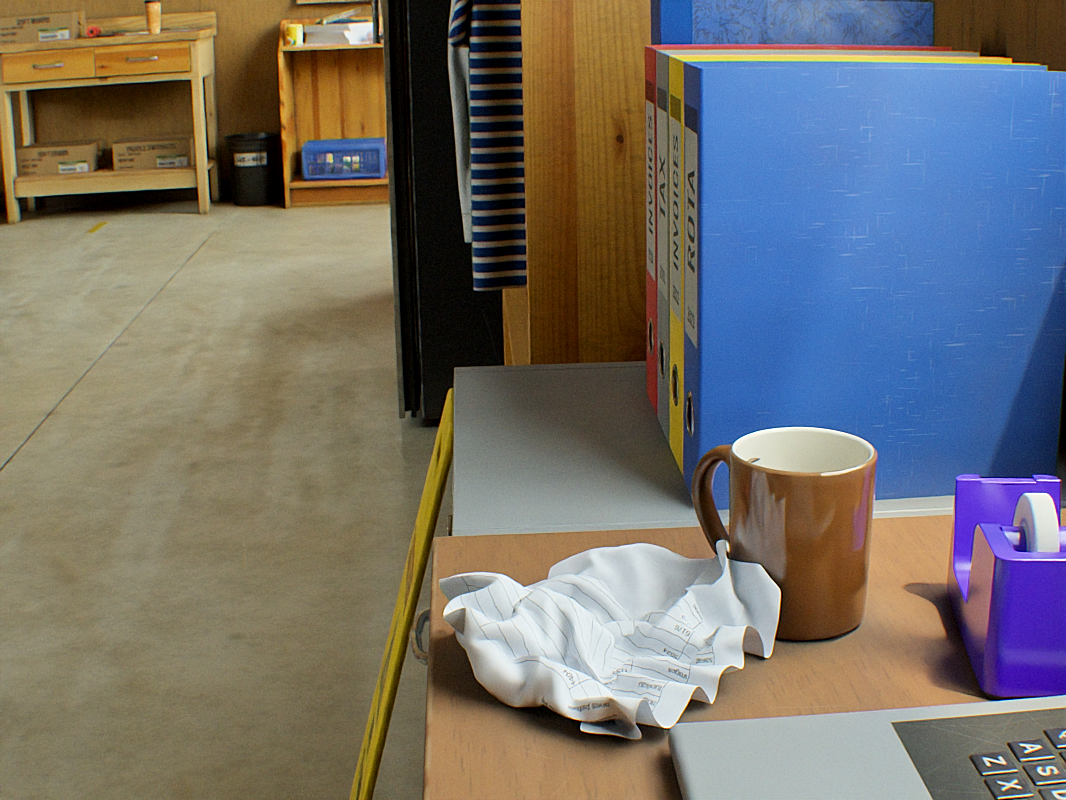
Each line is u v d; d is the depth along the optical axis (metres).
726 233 1.033
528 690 0.707
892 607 0.823
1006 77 1.020
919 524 0.943
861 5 1.301
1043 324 1.076
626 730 0.692
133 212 7.237
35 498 3.246
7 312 5.117
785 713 0.709
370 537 2.998
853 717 0.670
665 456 1.212
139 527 3.067
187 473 3.397
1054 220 1.054
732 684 0.740
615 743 0.686
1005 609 0.698
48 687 2.364
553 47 1.777
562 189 1.828
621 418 1.314
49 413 3.896
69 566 2.864
